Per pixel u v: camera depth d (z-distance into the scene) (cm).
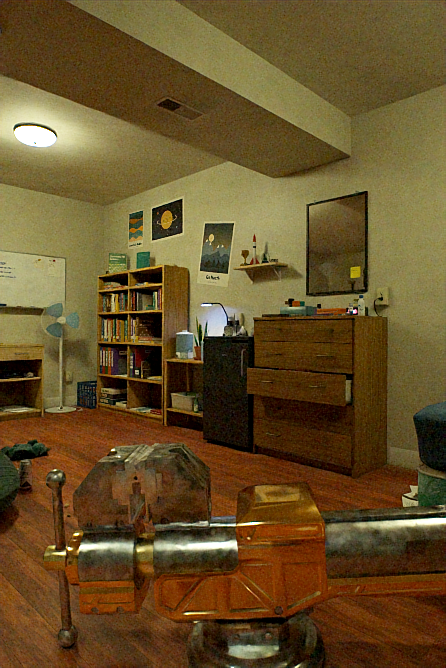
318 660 112.1
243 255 383.7
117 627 133.0
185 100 247.4
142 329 463.8
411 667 117.0
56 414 473.4
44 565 122.2
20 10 176.6
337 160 332.1
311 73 269.1
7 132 351.5
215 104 251.6
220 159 406.8
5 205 477.6
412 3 209.5
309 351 293.5
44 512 217.6
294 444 301.0
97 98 245.4
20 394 486.6
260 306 382.8
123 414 473.5
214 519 122.8
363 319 278.9
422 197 288.5
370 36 234.1
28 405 482.7
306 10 215.4
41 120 331.4
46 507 223.8
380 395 295.1
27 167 427.9
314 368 290.7
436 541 111.8
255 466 295.6
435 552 111.7
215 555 114.7
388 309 303.9
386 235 305.3
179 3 211.4
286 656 110.1
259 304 383.6
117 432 392.0
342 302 328.3
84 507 116.5
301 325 298.0
